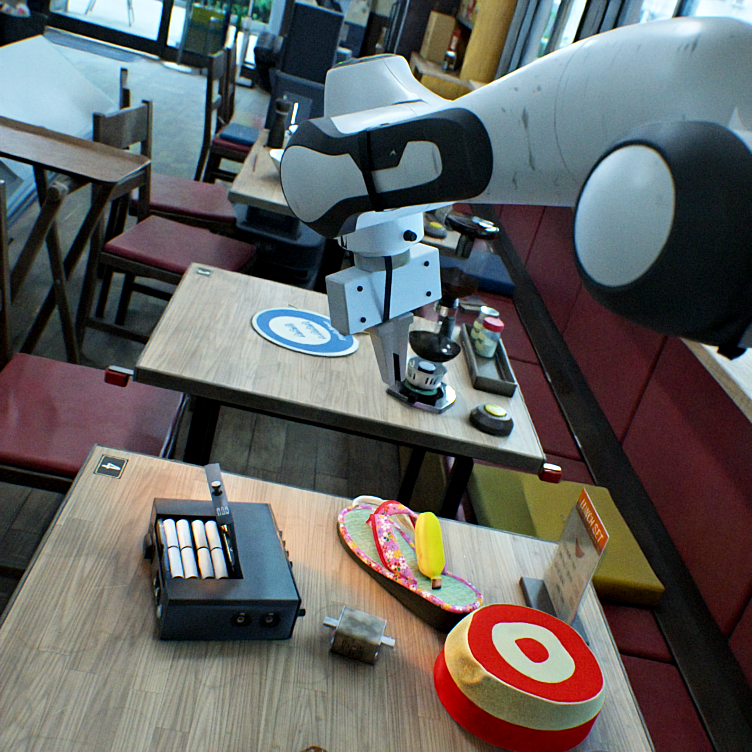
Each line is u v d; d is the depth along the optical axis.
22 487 2.258
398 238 0.892
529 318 3.139
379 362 0.991
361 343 1.799
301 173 0.748
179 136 6.062
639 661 1.572
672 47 0.502
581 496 1.141
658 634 1.659
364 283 0.917
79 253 2.450
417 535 1.128
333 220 0.754
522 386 2.555
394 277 0.940
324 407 1.508
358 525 1.197
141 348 3.115
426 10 5.910
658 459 1.959
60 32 8.549
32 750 0.783
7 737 0.788
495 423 1.579
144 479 1.187
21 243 3.669
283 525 1.178
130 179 2.811
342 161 0.711
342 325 0.928
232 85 4.858
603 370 2.389
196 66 8.775
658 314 0.433
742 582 1.545
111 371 1.502
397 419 1.540
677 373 1.963
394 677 0.981
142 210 2.977
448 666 0.960
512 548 1.274
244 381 1.515
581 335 2.618
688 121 0.437
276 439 2.804
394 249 0.895
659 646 1.626
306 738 0.874
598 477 2.178
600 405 2.355
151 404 1.885
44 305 2.517
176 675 0.902
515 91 0.596
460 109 0.614
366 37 8.716
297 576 1.092
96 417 1.783
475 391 1.736
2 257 1.827
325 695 0.931
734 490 1.635
